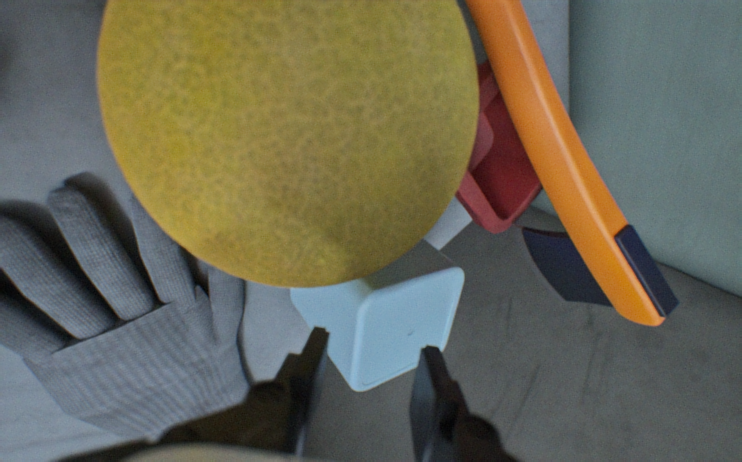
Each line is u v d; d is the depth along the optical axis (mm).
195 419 88
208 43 79
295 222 97
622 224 198
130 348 208
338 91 83
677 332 381
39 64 151
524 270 503
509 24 168
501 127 299
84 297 184
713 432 322
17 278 165
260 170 87
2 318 170
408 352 232
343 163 89
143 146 93
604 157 397
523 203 284
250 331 278
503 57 178
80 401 209
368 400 470
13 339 176
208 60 80
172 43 81
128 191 189
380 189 98
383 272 204
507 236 553
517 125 200
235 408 94
